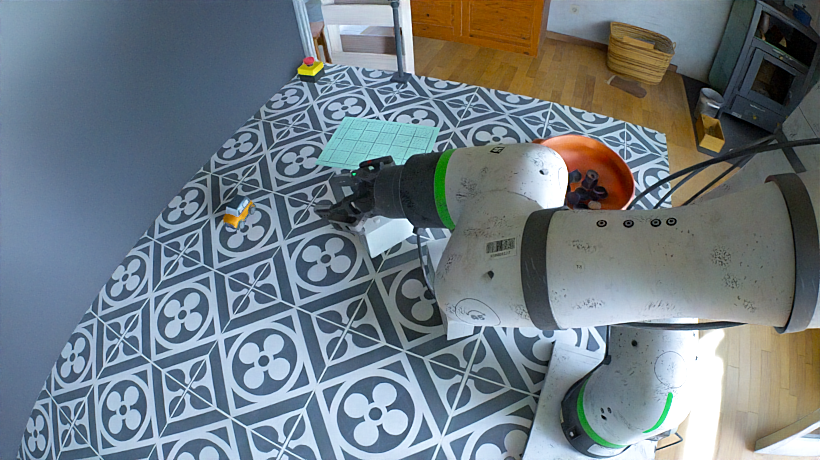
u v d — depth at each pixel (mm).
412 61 2123
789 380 1149
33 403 609
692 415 1169
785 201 187
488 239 334
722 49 2122
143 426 622
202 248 896
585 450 551
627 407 410
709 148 2053
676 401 378
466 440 613
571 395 602
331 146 1093
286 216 943
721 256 216
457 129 1113
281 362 715
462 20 2713
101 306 798
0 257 518
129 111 789
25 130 527
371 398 668
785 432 855
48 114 575
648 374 408
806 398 1066
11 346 553
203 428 630
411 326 752
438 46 2890
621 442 472
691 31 2340
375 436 625
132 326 765
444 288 351
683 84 2539
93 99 680
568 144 938
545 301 294
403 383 683
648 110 2310
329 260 857
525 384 667
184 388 678
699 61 2479
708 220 231
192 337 749
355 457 603
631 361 434
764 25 1676
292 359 718
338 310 780
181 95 930
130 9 679
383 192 514
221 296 810
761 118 1997
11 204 532
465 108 1177
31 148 556
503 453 594
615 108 2320
